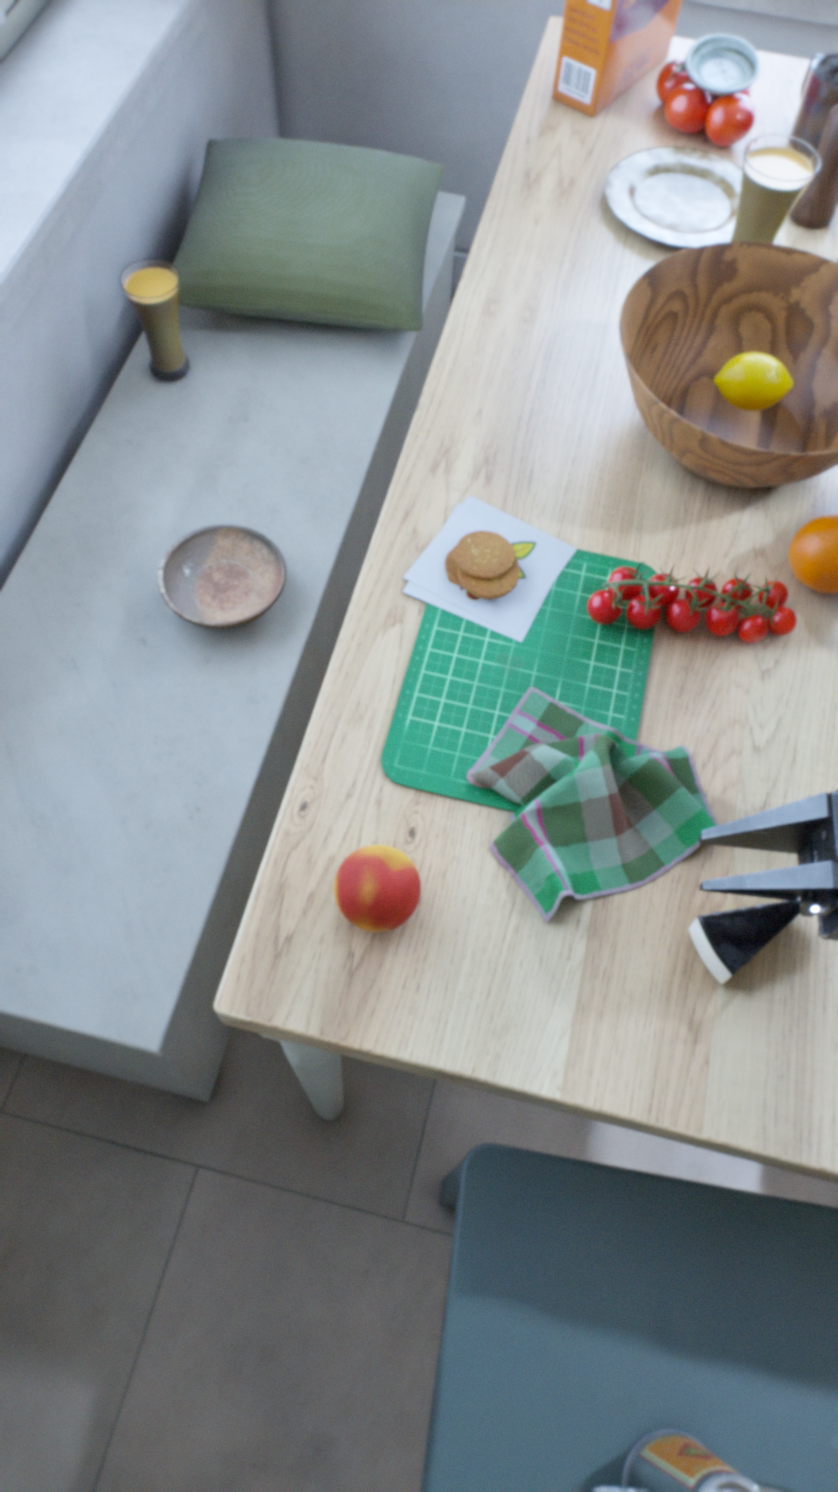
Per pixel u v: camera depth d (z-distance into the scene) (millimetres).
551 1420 932
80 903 1141
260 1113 1477
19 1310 1350
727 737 926
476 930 832
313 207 1531
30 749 1229
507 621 973
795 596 1004
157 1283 1371
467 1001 804
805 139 1321
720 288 1088
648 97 1397
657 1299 981
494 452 1079
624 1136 1480
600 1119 791
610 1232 1007
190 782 1216
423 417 1100
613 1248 1000
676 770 900
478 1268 988
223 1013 794
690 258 1058
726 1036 799
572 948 828
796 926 843
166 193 1647
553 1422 931
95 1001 1090
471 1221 1007
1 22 1329
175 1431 1294
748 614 960
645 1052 791
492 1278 984
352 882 781
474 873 855
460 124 1987
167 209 1664
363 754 904
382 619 973
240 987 803
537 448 1084
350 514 1419
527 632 968
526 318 1179
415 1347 1347
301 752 903
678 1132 765
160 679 1281
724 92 1289
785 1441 931
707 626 965
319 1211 1419
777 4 1677
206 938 1208
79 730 1243
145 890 1150
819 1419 939
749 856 871
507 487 1057
